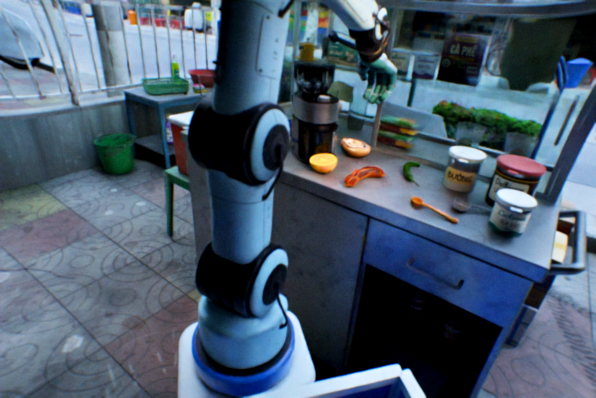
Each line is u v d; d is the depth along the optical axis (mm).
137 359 1370
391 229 873
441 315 1462
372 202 875
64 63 2507
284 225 1104
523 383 1389
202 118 460
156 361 1369
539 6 825
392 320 1421
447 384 1182
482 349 1208
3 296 1619
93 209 2305
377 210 870
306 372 683
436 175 1052
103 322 1514
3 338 1437
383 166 1088
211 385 629
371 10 736
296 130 1071
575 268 780
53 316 1525
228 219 512
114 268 1822
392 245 888
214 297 578
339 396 613
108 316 1545
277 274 585
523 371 1436
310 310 1174
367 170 991
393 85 1008
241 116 443
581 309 1782
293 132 1095
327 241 1017
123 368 1332
